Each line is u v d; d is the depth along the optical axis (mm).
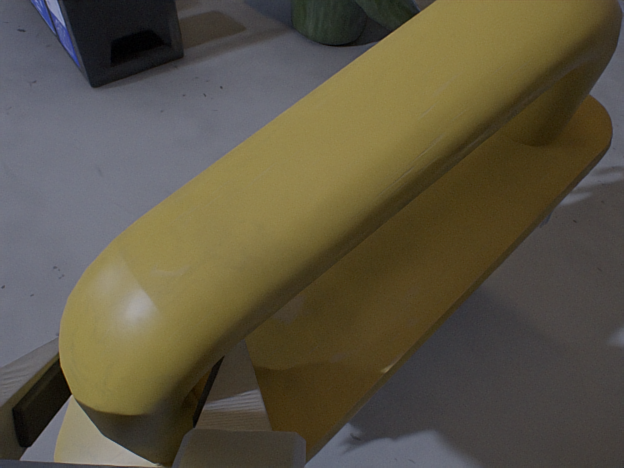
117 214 231
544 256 242
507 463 181
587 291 232
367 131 79
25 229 221
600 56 100
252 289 73
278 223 74
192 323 72
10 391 85
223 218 75
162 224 76
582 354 211
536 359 208
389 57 84
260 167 78
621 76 347
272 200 76
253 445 71
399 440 182
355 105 80
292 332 116
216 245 74
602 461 185
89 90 282
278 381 112
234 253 73
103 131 263
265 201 75
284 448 71
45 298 202
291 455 70
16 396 85
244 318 75
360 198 77
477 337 211
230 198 76
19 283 205
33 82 282
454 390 196
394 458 178
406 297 117
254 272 73
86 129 263
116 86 287
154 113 276
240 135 272
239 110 284
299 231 75
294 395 111
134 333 72
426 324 115
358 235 80
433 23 86
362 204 77
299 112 82
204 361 75
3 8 323
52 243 218
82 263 214
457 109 80
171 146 262
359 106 80
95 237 223
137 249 75
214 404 83
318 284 120
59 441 112
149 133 266
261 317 78
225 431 74
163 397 76
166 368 73
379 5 300
